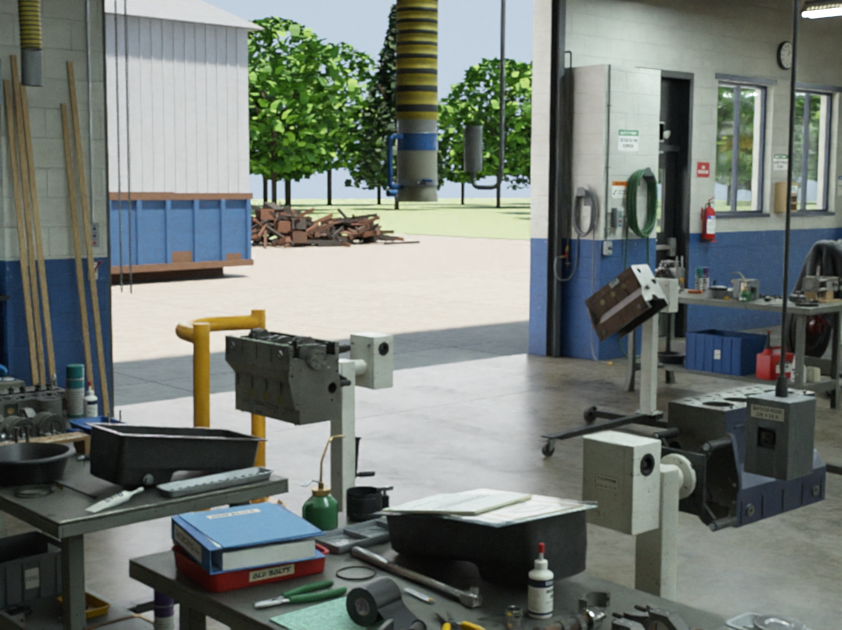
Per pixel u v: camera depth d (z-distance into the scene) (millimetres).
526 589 2661
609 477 3099
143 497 3423
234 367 5061
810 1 13775
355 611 2426
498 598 2602
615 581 5297
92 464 3533
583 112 11908
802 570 5463
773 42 14538
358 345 5268
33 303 8072
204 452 3609
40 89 8240
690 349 9844
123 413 9106
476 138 3341
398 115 3511
